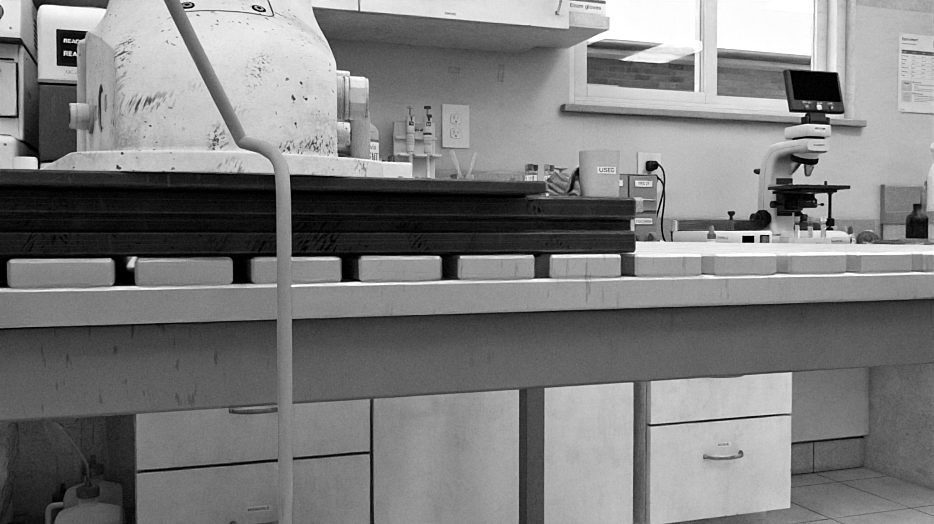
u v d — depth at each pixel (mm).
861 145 3102
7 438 1864
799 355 513
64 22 1690
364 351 426
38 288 369
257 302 399
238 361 406
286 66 411
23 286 367
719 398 2207
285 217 338
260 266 399
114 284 393
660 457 2155
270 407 1836
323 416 1874
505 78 2646
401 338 432
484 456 2000
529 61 2670
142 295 382
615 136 2775
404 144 2493
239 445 1817
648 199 2445
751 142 2947
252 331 408
